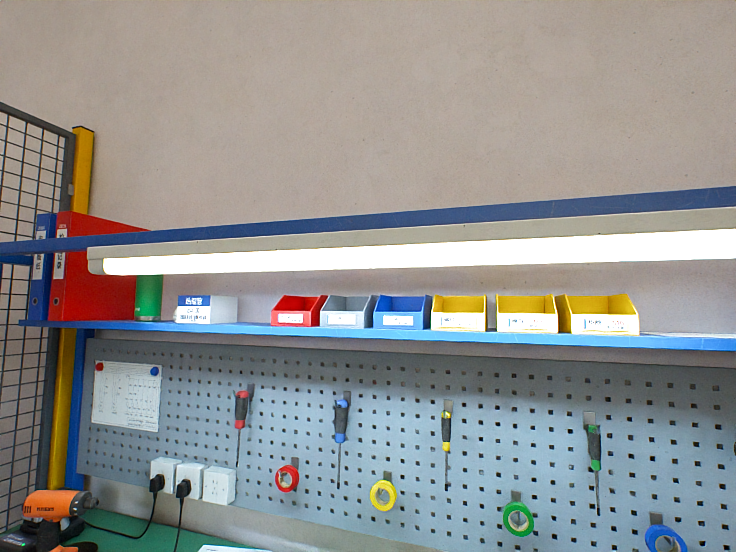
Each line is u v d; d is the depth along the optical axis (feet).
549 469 2.699
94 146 4.807
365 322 2.622
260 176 3.942
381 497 3.067
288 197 3.809
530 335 2.199
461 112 3.313
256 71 4.079
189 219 4.199
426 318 2.631
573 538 2.765
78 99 4.988
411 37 3.529
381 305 2.739
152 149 4.475
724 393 2.420
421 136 3.412
